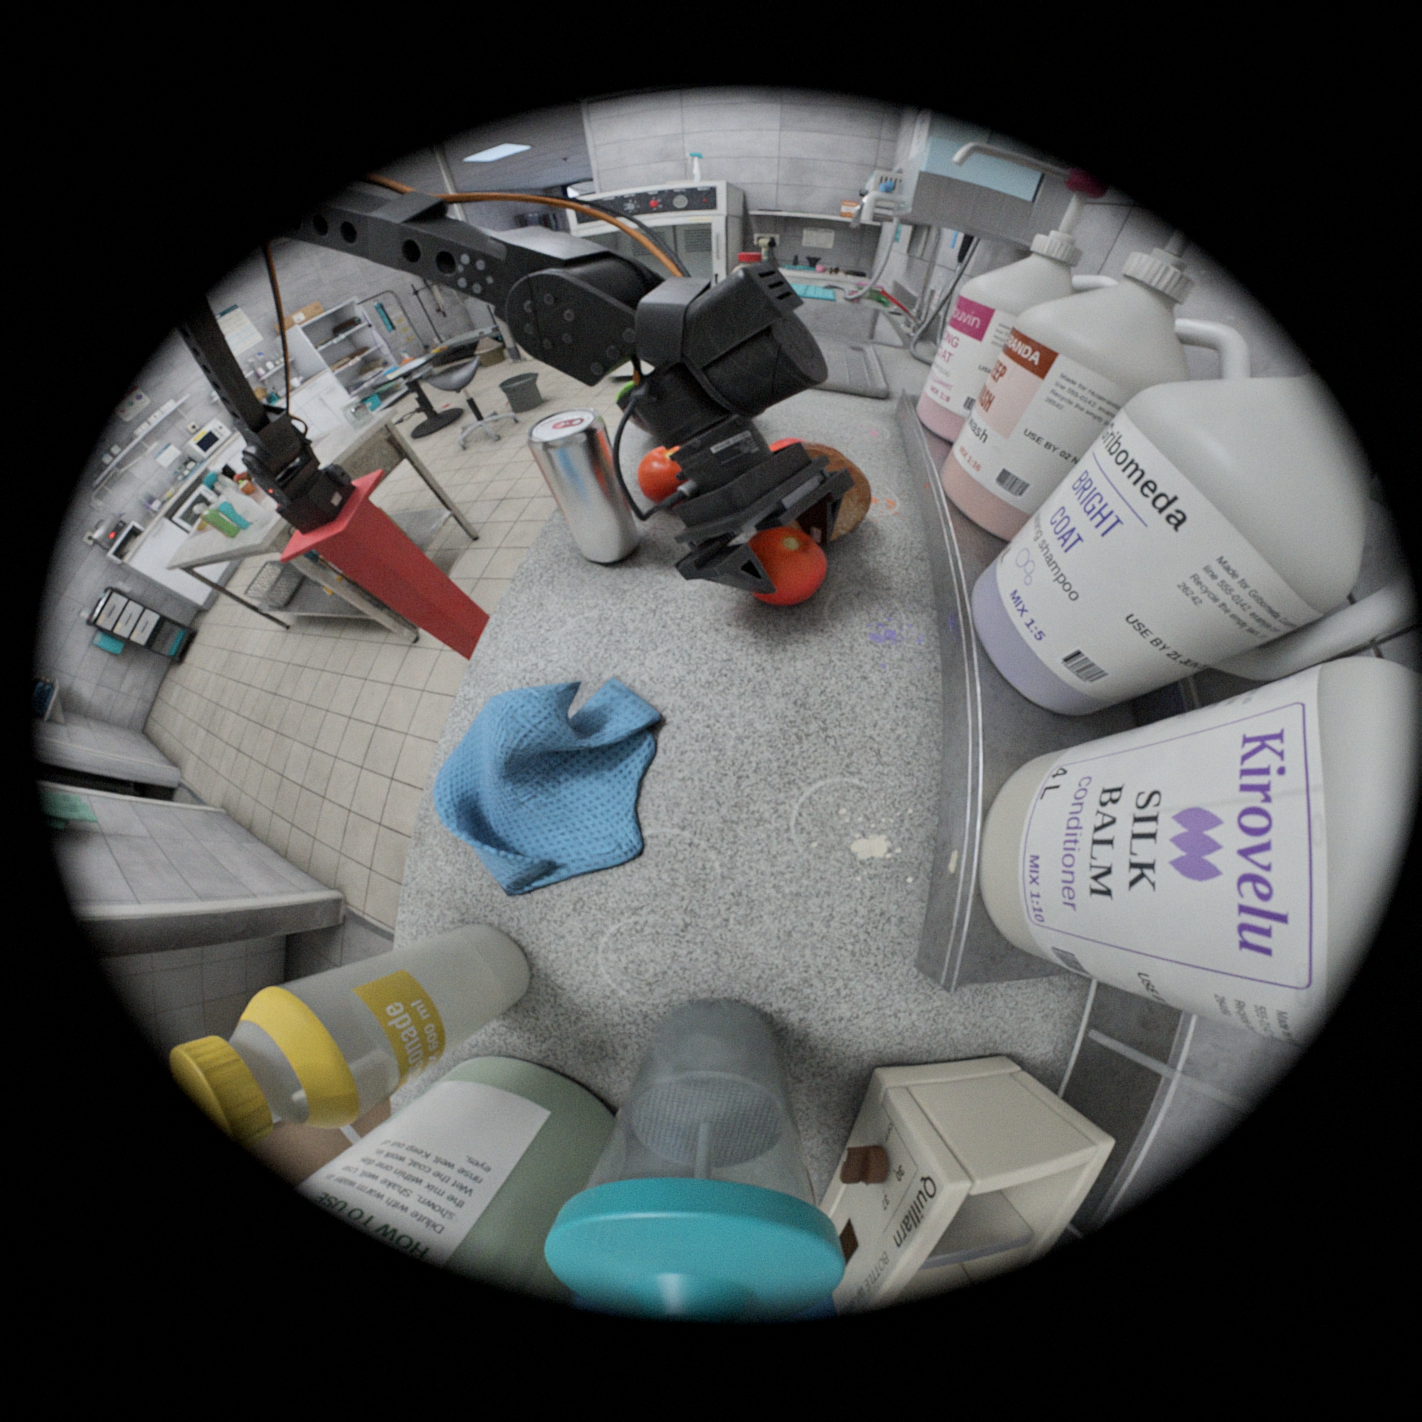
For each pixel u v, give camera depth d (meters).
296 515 0.338
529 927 0.221
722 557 0.228
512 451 1.844
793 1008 0.201
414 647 1.332
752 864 0.239
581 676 0.289
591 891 0.232
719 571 0.222
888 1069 0.171
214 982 0.471
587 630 0.304
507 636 0.304
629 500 0.196
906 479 0.380
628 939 0.220
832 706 0.278
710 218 0.940
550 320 0.113
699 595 0.314
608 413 1.964
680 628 0.303
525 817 0.238
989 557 0.286
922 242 0.571
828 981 0.208
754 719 0.275
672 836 0.246
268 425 0.202
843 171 0.713
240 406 0.154
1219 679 0.163
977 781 0.208
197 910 0.401
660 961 0.215
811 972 0.211
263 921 0.599
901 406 0.416
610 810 0.247
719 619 0.306
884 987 0.204
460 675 1.279
